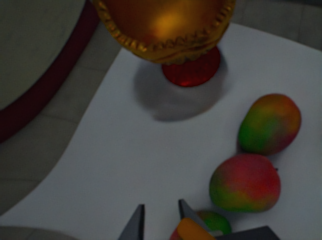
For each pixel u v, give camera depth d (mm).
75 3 1288
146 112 396
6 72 1154
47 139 1246
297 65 393
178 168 367
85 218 360
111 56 1348
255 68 398
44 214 368
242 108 382
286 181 347
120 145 386
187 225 68
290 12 1312
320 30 1263
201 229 65
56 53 1249
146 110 397
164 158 373
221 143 371
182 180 362
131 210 357
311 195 339
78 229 357
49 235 1113
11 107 1211
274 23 1300
